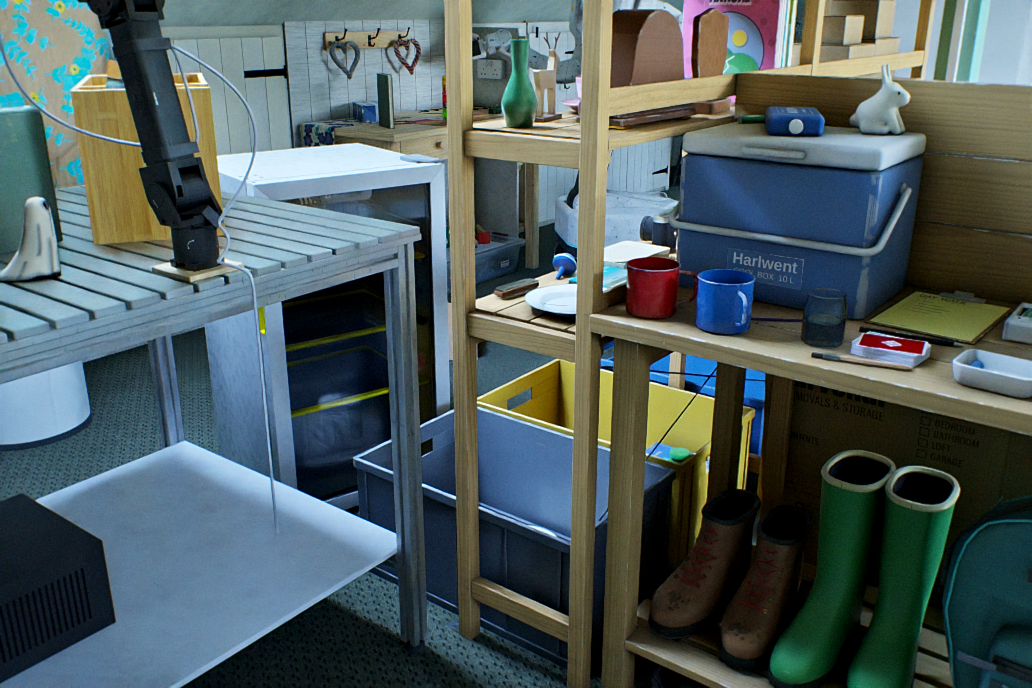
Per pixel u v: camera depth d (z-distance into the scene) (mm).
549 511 2263
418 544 1804
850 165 1408
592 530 1657
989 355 1247
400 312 1625
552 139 1469
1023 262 1528
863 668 1504
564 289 1752
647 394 1552
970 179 1543
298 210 1733
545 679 1801
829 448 1952
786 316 1490
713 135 1533
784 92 1692
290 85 3866
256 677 1807
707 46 1762
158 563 1761
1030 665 1310
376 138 3676
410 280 1627
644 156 6250
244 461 2448
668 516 2039
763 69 1946
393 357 1669
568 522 2234
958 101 1523
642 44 1548
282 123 3860
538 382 2580
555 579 1785
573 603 1704
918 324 1441
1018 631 1333
